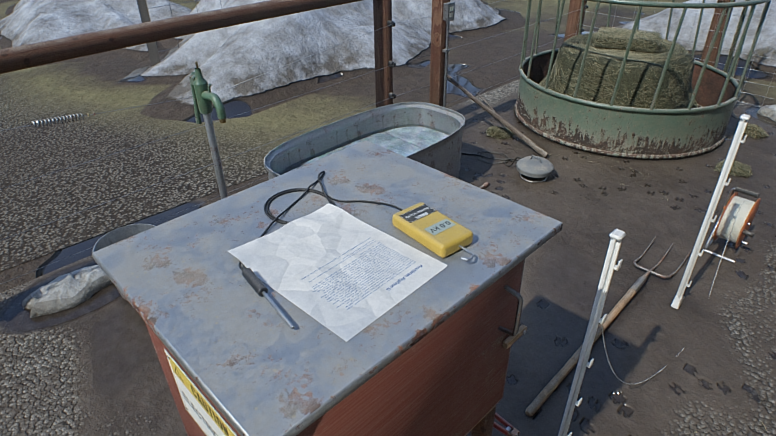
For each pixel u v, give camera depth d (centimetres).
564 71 394.2
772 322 222.7
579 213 300.4
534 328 223.3
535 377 201.0
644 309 231.6
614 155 358.6
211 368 64.0
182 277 79.2
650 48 373.5
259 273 79.6
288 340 67.8
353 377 62.5
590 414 186.0
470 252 80.9
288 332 69.0
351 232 88.6
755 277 248.6
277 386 61.5
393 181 103.8
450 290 75.6
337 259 82.3
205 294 75.8
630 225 288.8
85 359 212.4
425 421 89.2
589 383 197.8
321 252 83.9
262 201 98.1
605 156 362.3
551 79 418.3
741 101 451.5
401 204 96.2
